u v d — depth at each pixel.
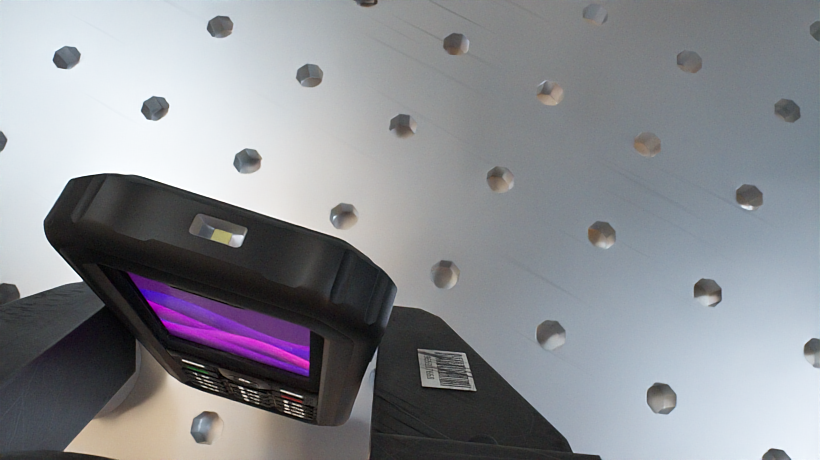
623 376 0.253
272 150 0.276
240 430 0.241
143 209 0.103
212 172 0.272
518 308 0.259
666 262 0.268
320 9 0.299
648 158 0.282
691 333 0.259
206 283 0.102
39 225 0.263
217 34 0.307
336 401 0.162
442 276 0.274
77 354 0.132
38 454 0.064
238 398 0.205
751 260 0.269
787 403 0.252
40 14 0.293
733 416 0.249
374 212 0.270
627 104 0.289
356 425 0.243
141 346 0.249
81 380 0.135
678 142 0.285
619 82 0.293
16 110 0.278
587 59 0.296
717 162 0.282
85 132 0.276
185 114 0.280
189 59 0.288
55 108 0.279
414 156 0.278
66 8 0.294
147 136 0.276
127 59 0.287
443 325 0.153
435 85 0.289
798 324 0.262
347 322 0.104
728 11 0.307
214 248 0.101
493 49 0.296
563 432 0.245
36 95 0.280
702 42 0.301
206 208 0.104
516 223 0.270
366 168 0.275
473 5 0.303
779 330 0.260
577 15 0.303
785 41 0.303
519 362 0.253
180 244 0.101
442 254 0.265
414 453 0.087
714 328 0.260
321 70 0.290
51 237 0.106
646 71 0.295
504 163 0.279
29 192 0.267
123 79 0.284
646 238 0.270
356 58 0.292
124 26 0.292
